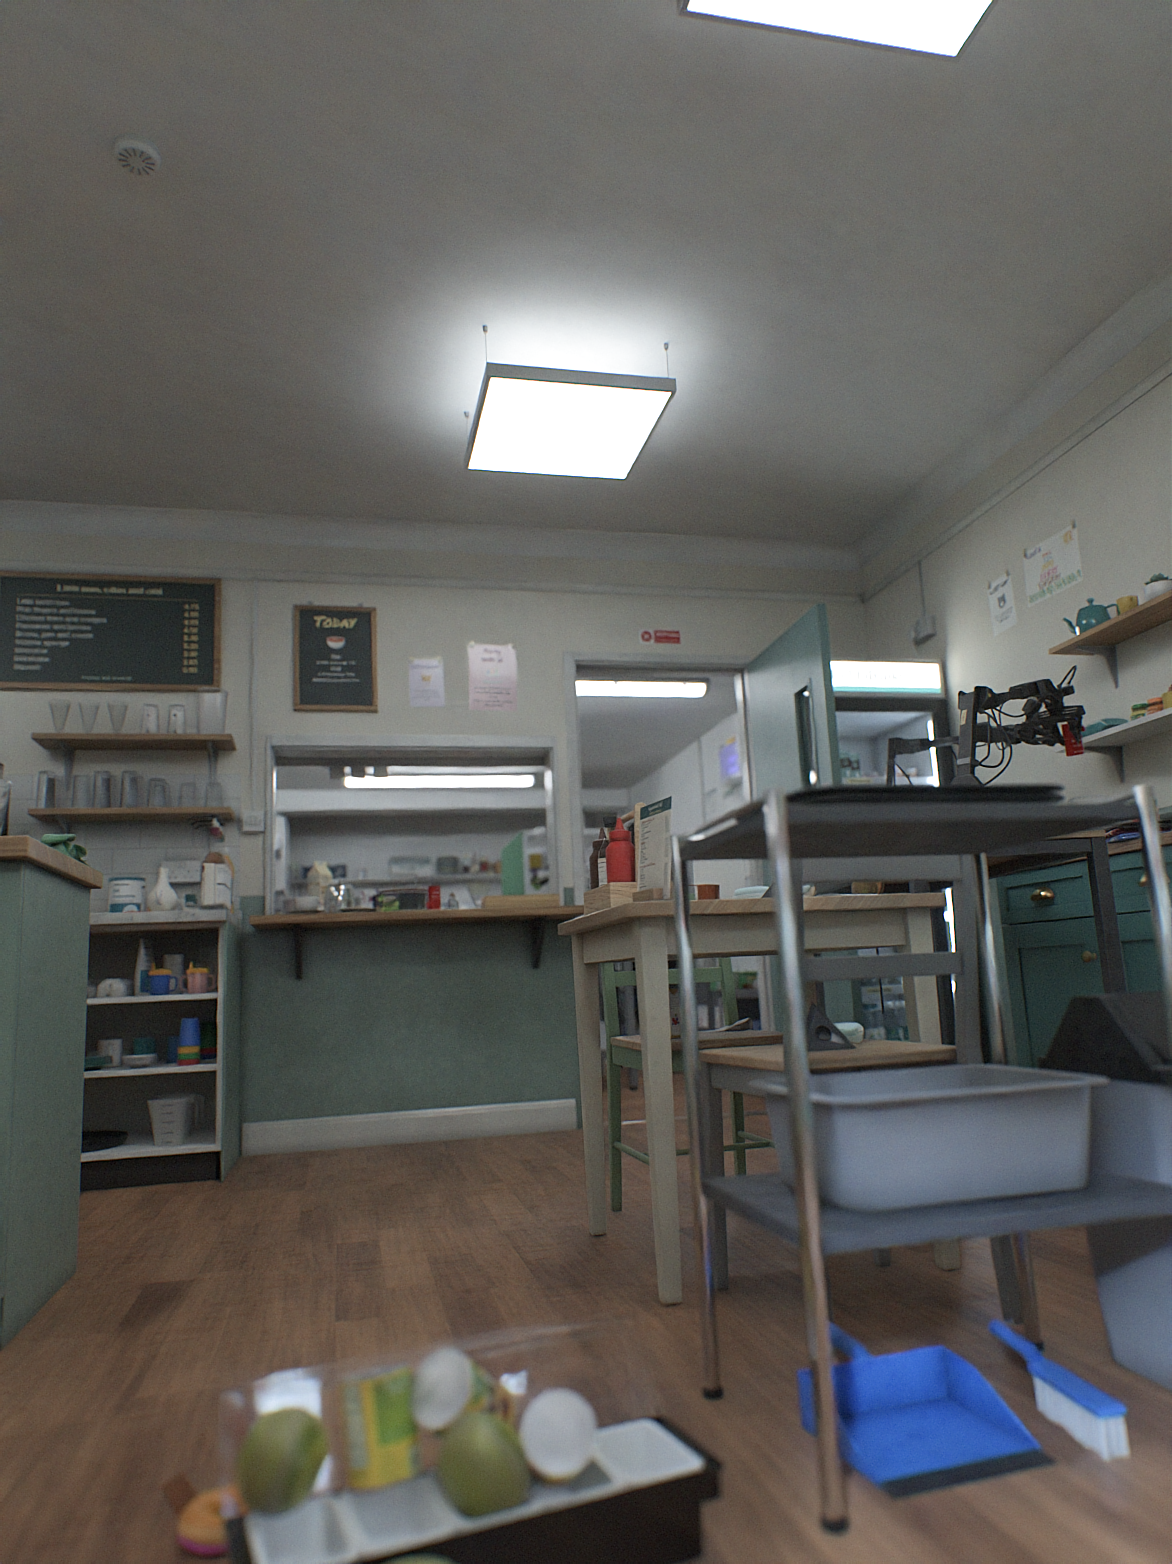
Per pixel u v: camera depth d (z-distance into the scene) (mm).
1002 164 2685
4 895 1995
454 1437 1040
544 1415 1086
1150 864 1388
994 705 2867
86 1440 1471
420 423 3781
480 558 4709
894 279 3114
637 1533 1071
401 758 4653
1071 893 3032
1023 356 3544
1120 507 3431
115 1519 1241
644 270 3022
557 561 4790
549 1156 3688
